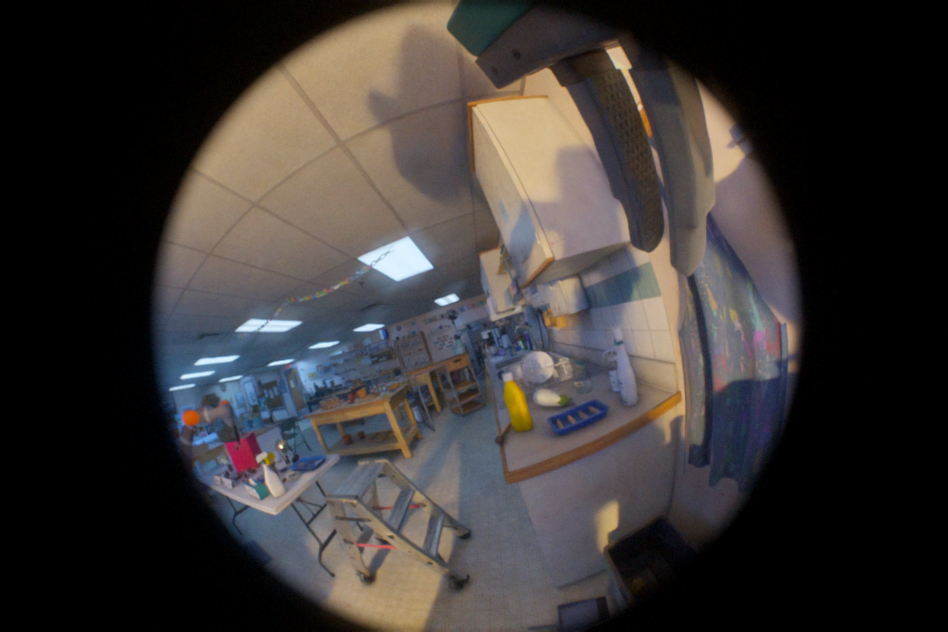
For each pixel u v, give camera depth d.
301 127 0.523
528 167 0.587
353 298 3.135
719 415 0.289
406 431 2.907
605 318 0.939
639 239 0.096
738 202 0.193
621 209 0.575
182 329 1.077
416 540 1.086
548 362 1.208
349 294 2.896
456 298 6.410
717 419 0.293
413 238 2.057
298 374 7.256
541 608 0.410
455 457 2.314
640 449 0.537
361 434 2.937
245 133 0.352
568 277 1.071
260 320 2.227
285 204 0.897
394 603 0.500
